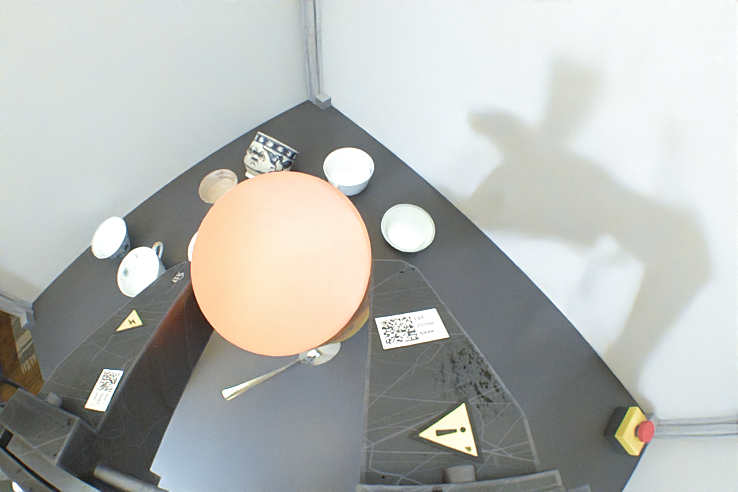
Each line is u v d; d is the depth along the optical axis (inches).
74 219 16.90
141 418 2.47
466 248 21.41
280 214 3.99
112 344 2.74
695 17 4.31
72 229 17.22
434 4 12.48
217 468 14.35
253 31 17.68
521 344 18.66
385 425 2.12
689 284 9.94
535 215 16.93
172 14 12.68
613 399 16.95
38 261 15.76
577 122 11.22
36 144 11.21
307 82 25.17
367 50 18.60
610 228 12.89
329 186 4.08
